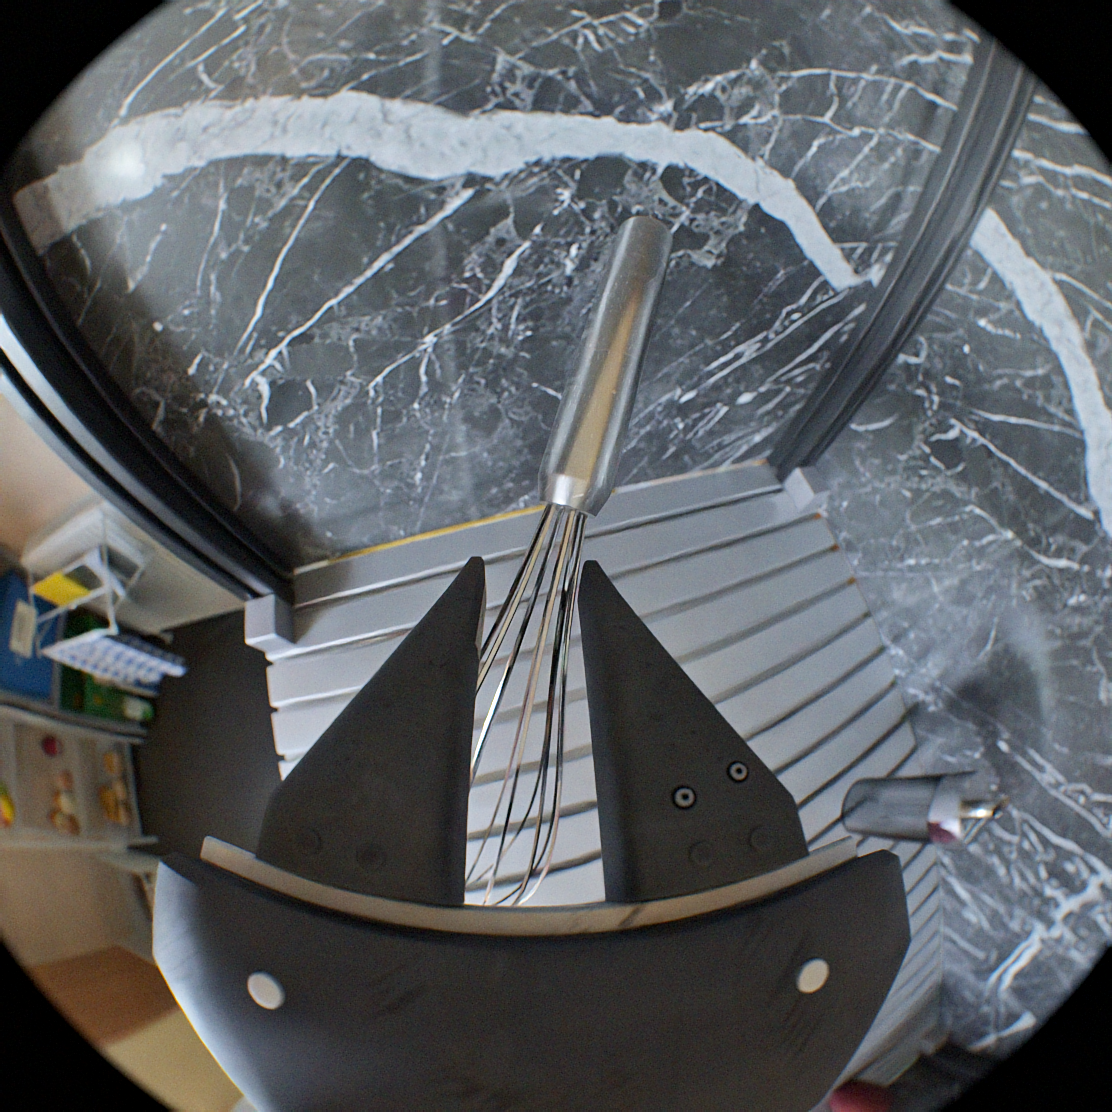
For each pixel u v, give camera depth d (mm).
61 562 396
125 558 462
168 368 117
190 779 754
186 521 170
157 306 87
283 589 294
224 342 127
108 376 91
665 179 125
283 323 137
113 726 616
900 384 239
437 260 143
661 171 120
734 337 238
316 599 316
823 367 287
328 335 155
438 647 75
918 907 173
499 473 311
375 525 315
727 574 353
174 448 158
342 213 103
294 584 321
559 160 110
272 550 289
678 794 52
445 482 298
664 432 325
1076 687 86
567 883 226
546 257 158
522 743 87
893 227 139
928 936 141
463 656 75
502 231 139
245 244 92
